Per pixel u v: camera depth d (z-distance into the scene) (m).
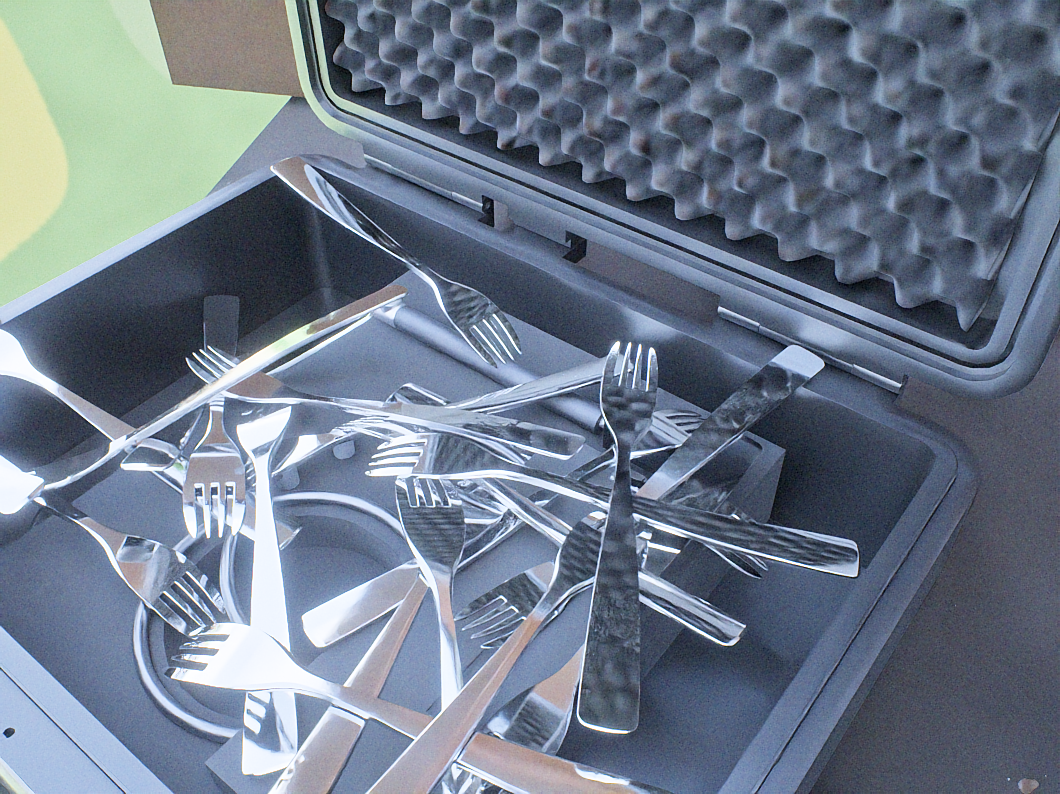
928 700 0.439
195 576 0.405
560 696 0.347
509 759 0.308
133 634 0.383
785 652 0.437
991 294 0.407
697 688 0.425
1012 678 0.447
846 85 0.382
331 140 0.812
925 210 0.392
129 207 13.444
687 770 0.398
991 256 0.379
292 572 0.438
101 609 0.398
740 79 0.405
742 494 0.439
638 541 0.374
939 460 0.399
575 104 0.480
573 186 0.494
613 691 0.311
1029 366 0.382
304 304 0.623
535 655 0.362
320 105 0.574
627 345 0.488
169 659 0.390
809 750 0.313
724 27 0.399
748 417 0.418
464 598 0.380
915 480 0.419
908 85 0.364
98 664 0.380
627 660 0.320
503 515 0.393
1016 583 0.484
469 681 0.322
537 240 0.521
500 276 0.521
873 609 0.354
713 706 0.418
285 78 0.833
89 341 0.513
